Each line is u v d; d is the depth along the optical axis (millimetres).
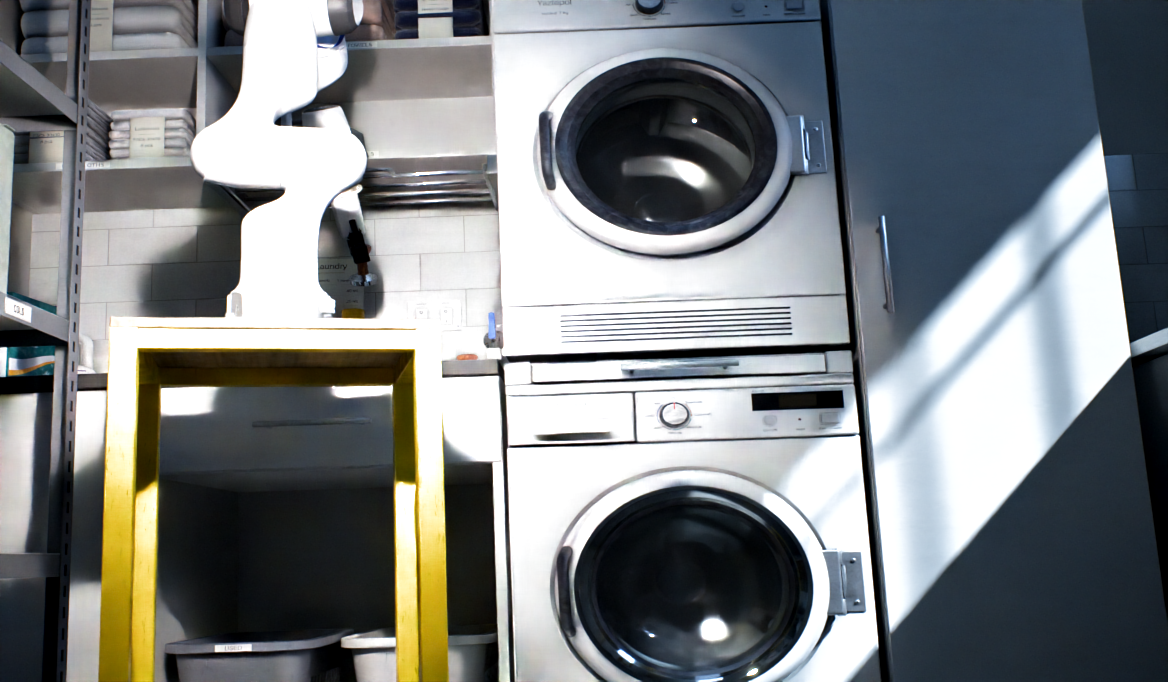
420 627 1718
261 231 1925
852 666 2178
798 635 2145
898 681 2166
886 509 2226
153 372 1963
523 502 2248
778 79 2400
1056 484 2228
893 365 2278
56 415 2143
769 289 2317
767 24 2424
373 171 2662
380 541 2818
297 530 2827
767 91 2356
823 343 2298
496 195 2836
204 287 2967
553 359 2427
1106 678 2159
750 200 2305
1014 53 2395
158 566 2327
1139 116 3008
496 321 2934
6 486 2276
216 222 2999
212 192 2885
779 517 2187
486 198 2903
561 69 2415
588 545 2184
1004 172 2347
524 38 2430
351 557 2812
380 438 2278
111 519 1659
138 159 2696
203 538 2589
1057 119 2366
